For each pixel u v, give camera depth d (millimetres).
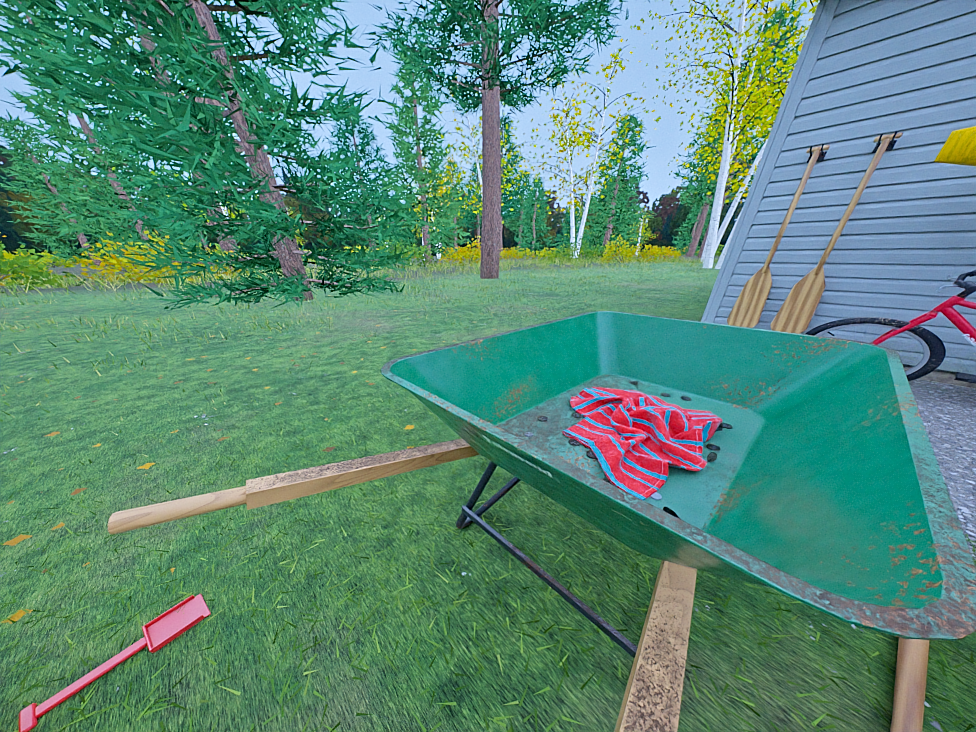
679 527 241
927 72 1476
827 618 653
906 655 570
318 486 515
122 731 509
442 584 728
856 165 1714
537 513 923
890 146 1610
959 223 1552
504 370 799
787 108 1813
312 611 677
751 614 661
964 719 511
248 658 599
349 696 546
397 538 847
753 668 576
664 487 554
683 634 328
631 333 1043
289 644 620
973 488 999
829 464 410
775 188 1967
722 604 680
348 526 886
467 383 724
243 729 509
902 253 1707
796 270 2028
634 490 541
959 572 206
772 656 593
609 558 785
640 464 608
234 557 799
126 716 525
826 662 583
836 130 1721
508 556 794
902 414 402
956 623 177
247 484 472
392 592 713
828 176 1805
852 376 645
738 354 849
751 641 616
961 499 952
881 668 574
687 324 939
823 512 335
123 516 392
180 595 711
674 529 239
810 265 1979
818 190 1843
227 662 593
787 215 1915
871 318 1580
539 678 566
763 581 204
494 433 371
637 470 592
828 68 1669
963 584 199
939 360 1475
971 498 959
